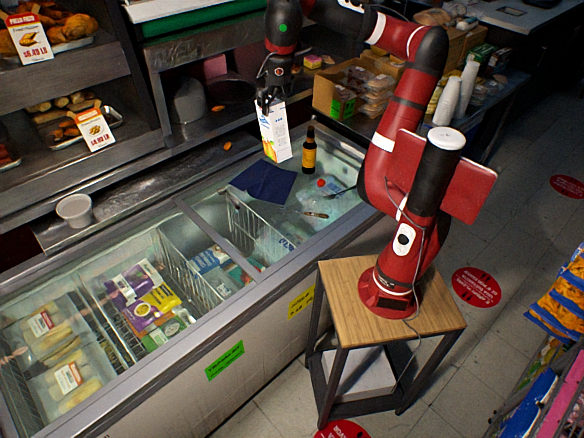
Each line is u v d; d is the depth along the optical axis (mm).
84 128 1358
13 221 1308
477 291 2303
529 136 3554
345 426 1753
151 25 1398
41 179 1321
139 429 1170
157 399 1146
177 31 1494
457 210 934
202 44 1523
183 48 1475
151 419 1189
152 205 1540
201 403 1392
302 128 1972
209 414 1506
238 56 2044
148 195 1518
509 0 2917
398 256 1069
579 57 3950
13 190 1273
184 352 1110
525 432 1169
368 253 1786
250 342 1397
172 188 1546
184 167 1650
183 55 1491
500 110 3024
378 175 1100
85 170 1420
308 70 2187
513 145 3437
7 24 1119
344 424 1759
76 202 1374
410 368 1957
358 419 1777
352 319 1190
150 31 1408
